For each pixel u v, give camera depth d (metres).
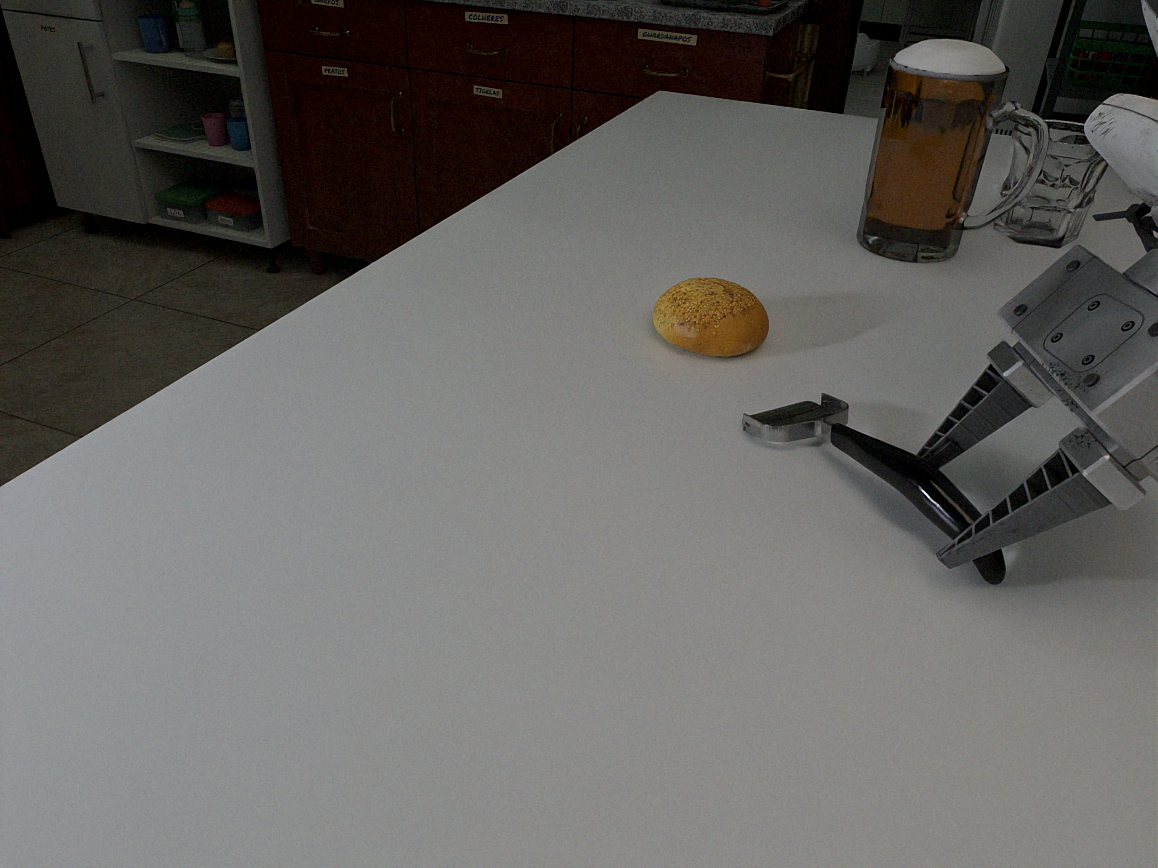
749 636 0.383
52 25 2.649
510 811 0.311
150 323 2.550
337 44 2.388
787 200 0.858
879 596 0.406
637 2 2.104
